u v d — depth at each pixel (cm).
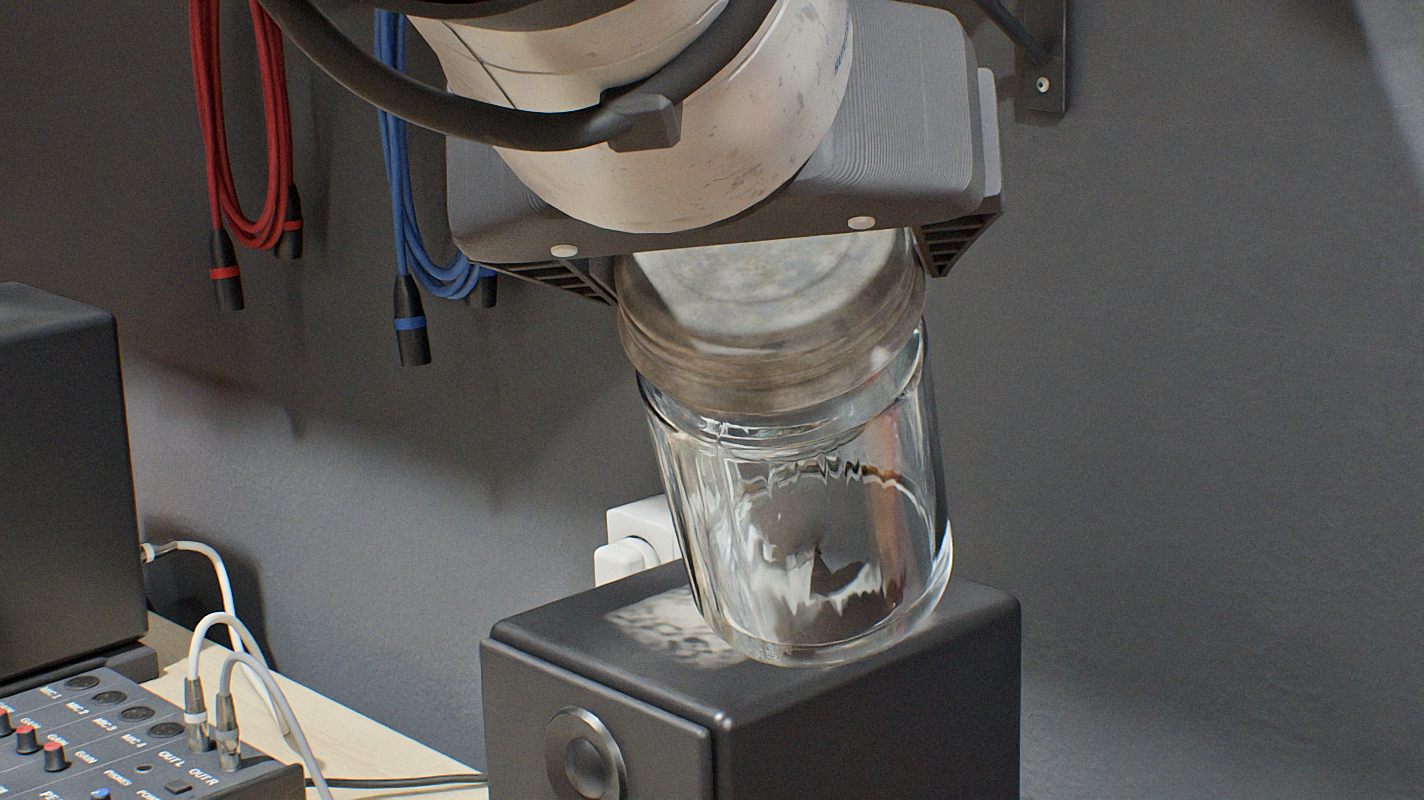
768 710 88.6
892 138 47.1
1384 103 92.8
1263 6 96.0
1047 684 113.2
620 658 92.8
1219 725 105.8
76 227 178.5
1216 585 104.3
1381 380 95.7
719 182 42.0
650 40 36.1
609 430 134.6
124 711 141.9
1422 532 95.7
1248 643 103.6
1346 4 93.1
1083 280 106.2
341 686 163.4
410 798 140.5
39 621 153.7
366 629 159.2
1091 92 103.6
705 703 88.4
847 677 91.4
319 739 149.3
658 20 35.6
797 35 40.1
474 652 149.9
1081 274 106.2
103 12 168.3
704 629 95.6
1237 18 97.1
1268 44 96.2
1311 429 98.7
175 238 167.4
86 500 154.5
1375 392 96.0
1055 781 114.2
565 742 93.3
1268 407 100.1
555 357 136.9
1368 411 96.4
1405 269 93.7
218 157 156.5
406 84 35.7
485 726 97.6
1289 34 95.4
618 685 91.4
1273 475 100.7
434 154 141.6
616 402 133.5
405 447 150.8
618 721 90.5
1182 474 104.4
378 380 151.5
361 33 144.6
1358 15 92.8
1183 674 106.8
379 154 145.9
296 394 159.5
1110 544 108.4
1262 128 97.3
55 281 183.1
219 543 172.1
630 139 37.5
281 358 159.9
